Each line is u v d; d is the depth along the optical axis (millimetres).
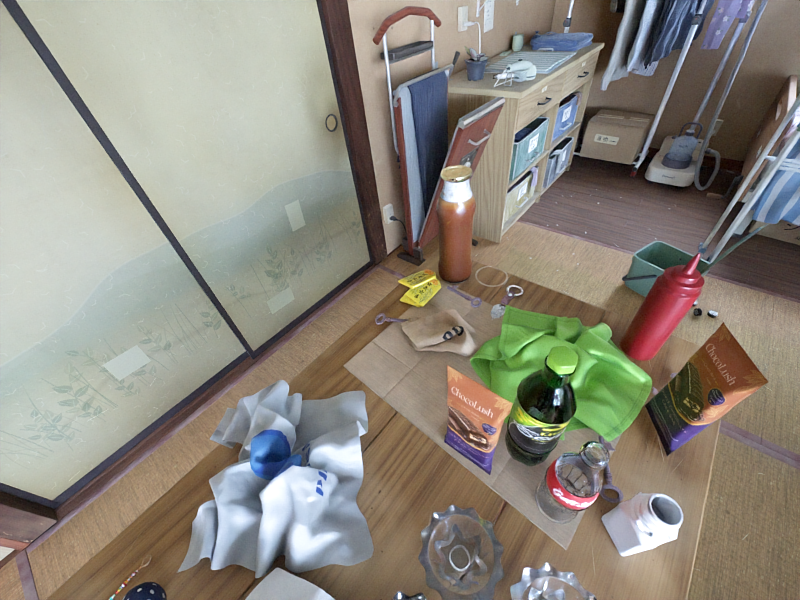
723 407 366
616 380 540
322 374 613
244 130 1127
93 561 437
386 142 1650
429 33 1584
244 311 1412
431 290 705
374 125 1547
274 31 1077
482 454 414
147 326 1166
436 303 708
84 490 1199
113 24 797
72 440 1120
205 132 1040
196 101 990
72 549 1065
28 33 705
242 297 1378
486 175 1774
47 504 1134
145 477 1210
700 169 2245
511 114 1507
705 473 438
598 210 2139
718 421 483
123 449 1270
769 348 1324
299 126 1275
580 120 2304
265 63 1094
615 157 2380
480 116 1305
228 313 1356
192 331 1303
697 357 394
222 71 1010
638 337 540
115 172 937
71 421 1095
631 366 533
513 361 586
